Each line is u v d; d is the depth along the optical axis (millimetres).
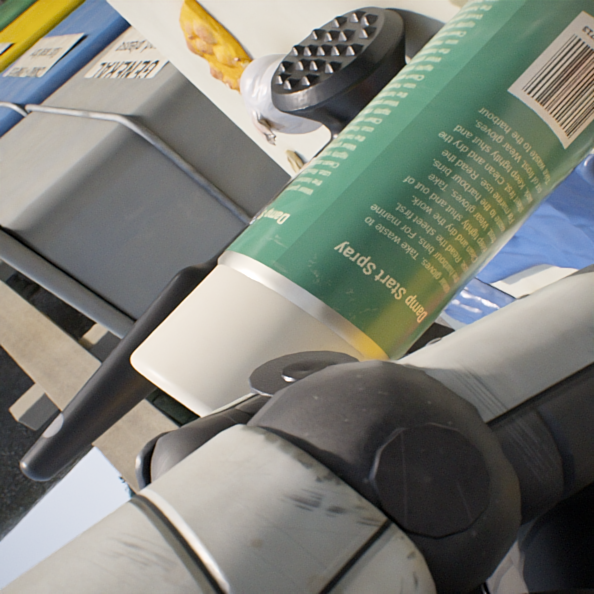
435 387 95
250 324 246
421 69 271
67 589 79
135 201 746
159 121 744
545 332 103
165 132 745
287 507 83
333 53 357
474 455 90
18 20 1610
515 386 98
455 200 254
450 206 254
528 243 492
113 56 939
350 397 93
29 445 2198
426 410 91
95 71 945
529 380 98
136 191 744
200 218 779
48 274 721
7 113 1060
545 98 260
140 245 758
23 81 1150
